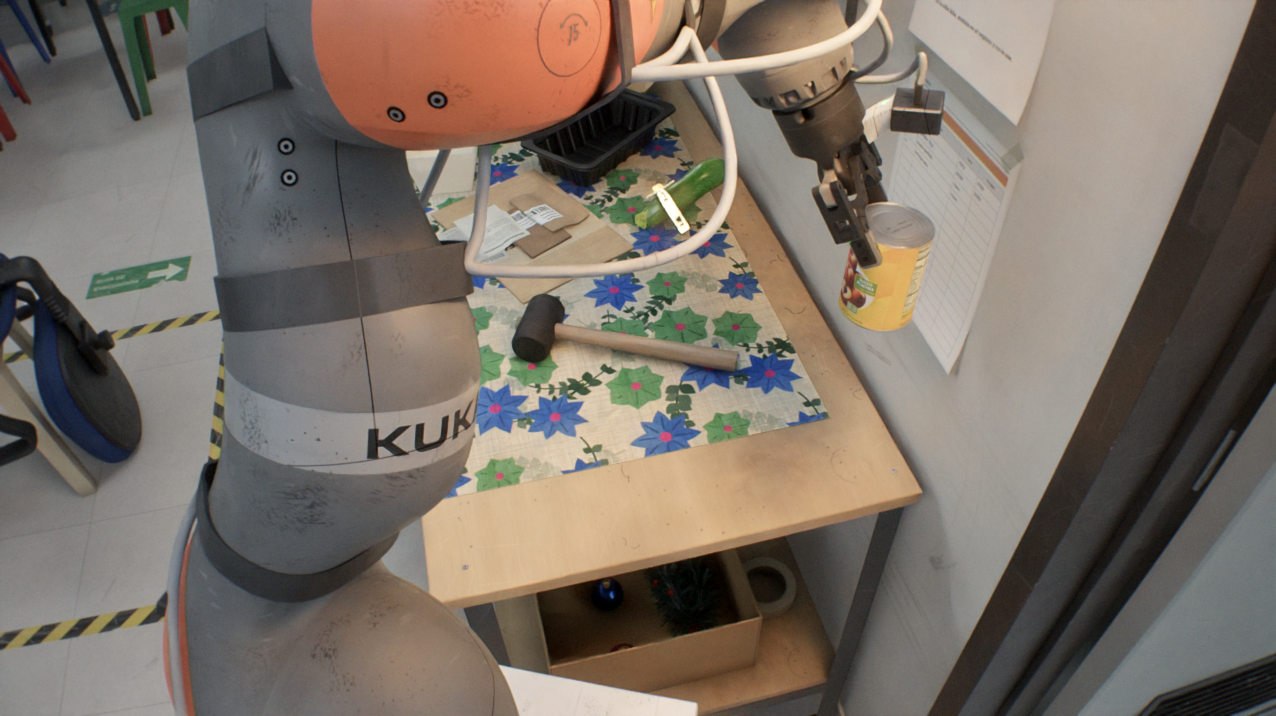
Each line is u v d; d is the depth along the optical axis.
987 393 0.929
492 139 0.390
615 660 1.362
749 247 1.427
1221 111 0.535
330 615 0.506
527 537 1.051
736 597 1.527
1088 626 1.007
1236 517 0.779
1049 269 0.780
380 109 0.362
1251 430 0.742
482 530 1.060
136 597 1.887
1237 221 0.555
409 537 2.000
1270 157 0.520
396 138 0.382
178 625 0.492
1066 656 1.061
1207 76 0.553
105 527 2.023
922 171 0.973
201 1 0.394
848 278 0.869
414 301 0.426
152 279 2.690
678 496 1.088
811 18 0.692
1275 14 0.474
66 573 1.929
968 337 0.947
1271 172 0.530
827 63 0.716
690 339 1.280
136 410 2.223
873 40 1.021
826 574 1.578
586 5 0.364
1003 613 0.948
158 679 1.747
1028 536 0.873
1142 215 0.647
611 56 0.396
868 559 1.209
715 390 1.209
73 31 4.179
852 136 0.761
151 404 2.309
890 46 0.677
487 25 0.340
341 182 0.430
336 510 0.433
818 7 0.689
